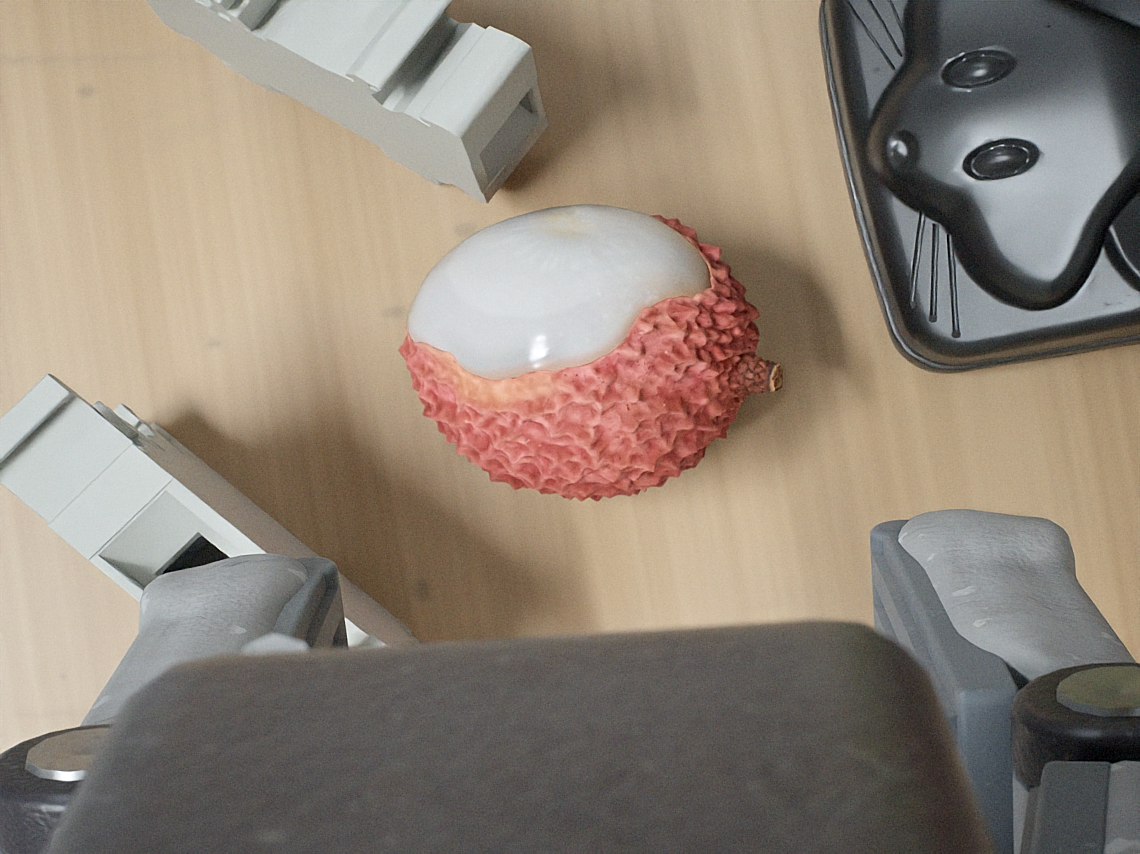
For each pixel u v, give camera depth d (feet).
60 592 0.891
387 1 0.763
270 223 0.900
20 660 0.890
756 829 0.176
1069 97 0.791
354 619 0.759
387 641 0.773
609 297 0.781
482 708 0.205
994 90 0.800
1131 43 0.787
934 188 0.813
